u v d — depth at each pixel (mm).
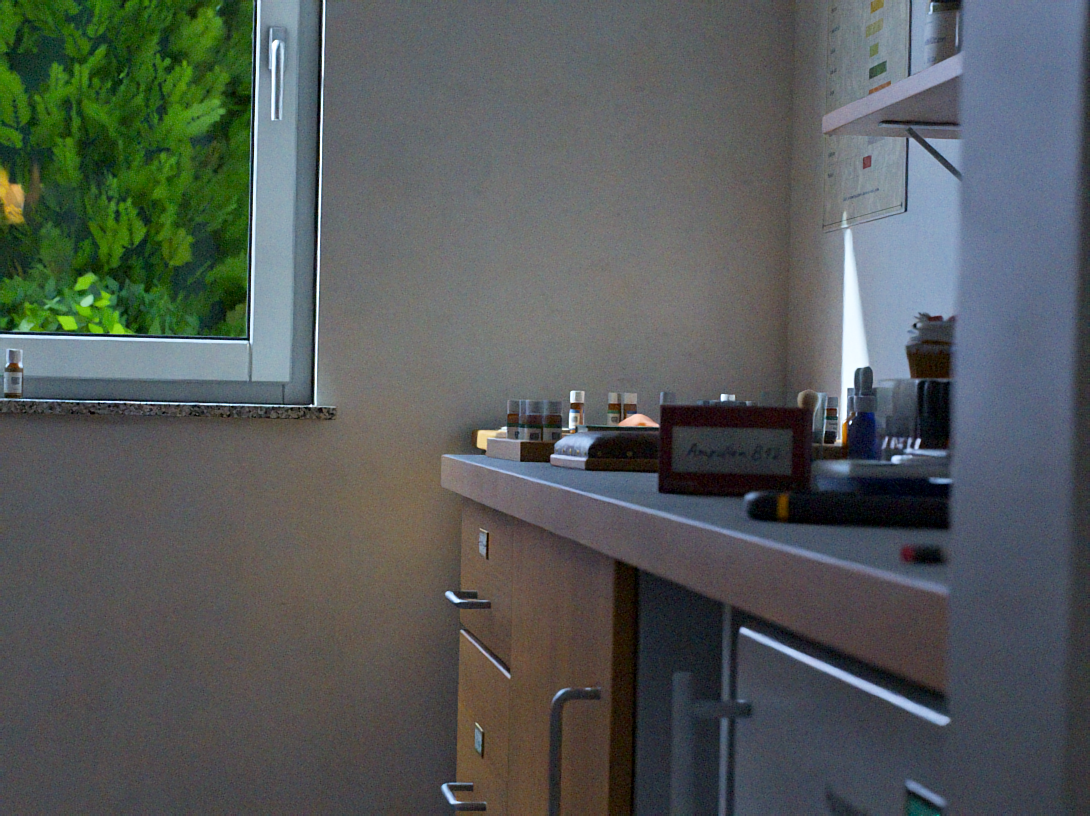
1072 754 717
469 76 3701
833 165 3496
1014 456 768
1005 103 785
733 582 1242
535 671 2161
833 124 2721
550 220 3719
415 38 3689
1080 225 716
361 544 3684
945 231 2965
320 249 3672
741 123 3759
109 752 3635
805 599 1091
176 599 3647
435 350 3697
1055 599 728
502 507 2239
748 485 1746
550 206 3719
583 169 3726
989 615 789
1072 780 717
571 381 3726
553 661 2049
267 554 3665
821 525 1341
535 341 3718
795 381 3715
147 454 3639
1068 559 718
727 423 1750
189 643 3650
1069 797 717
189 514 3648
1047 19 747
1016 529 765
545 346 3720
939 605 890
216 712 3656
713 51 3752
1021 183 767
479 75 3703
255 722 3664
